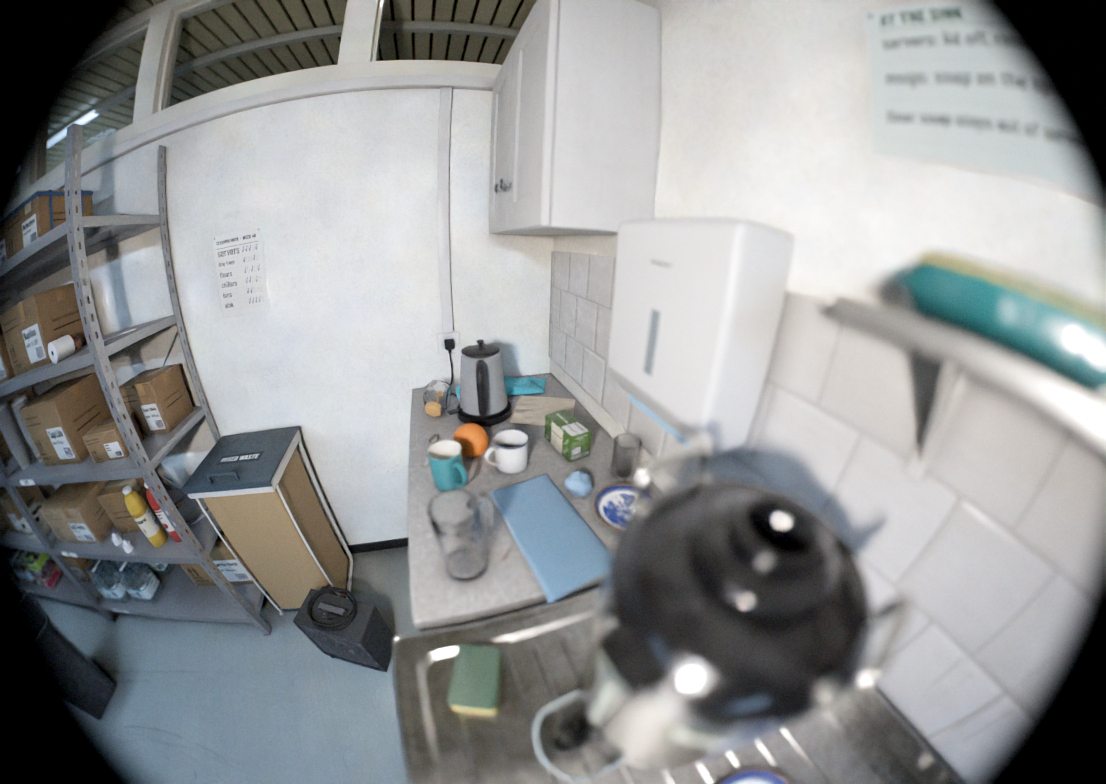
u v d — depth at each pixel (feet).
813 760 0.670
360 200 2.959
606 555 1.886
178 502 2.791
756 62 1.035
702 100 1.447
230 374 3.027
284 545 3.045
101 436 1.483
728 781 0.685
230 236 2.451
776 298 1.270
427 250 3.490
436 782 0.723
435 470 2.284
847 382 1.075
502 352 4.368
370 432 4.109
